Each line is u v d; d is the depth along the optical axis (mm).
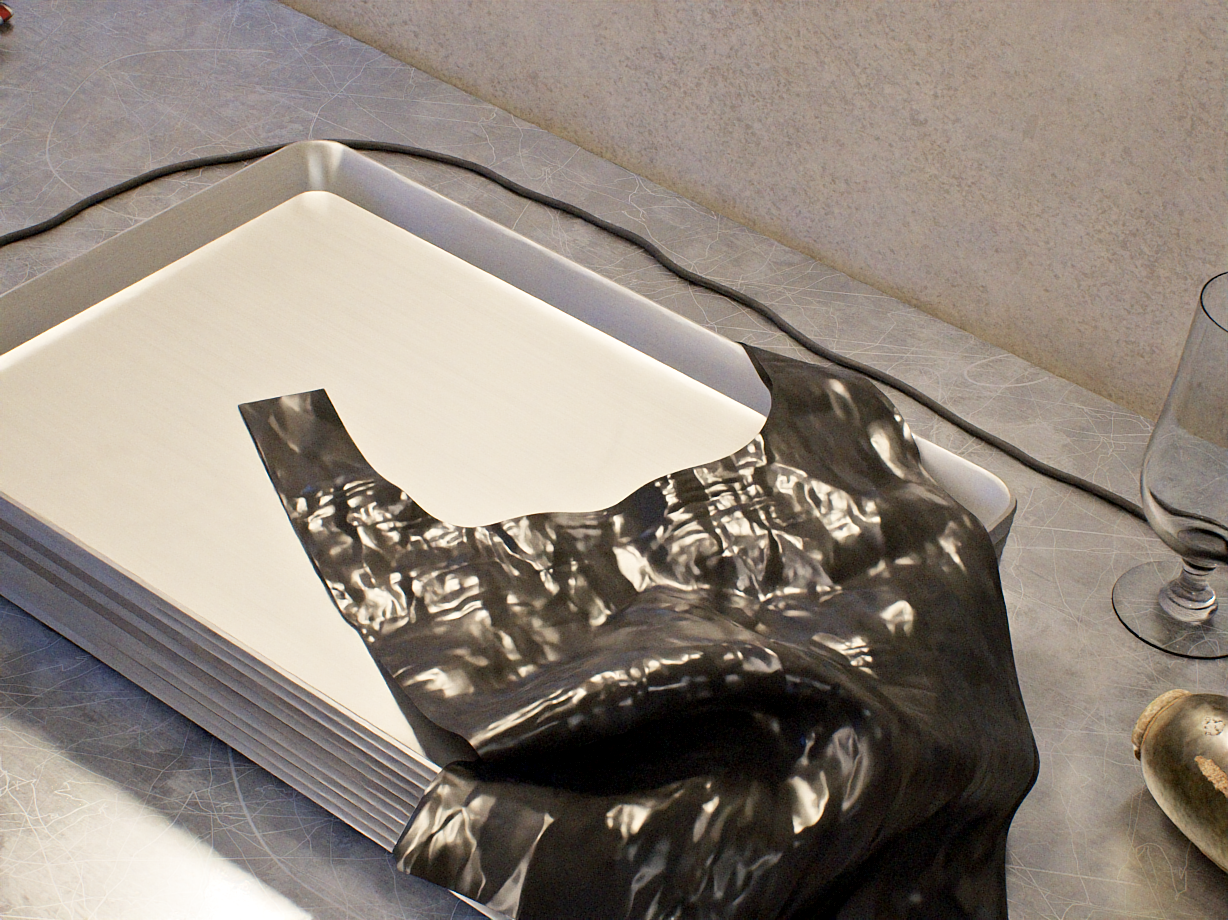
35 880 1080
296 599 1148
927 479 1222
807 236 1538
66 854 1092
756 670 1048
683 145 1567
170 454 1222
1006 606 1271
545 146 1578
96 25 1648
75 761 1136
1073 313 1441
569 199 1533
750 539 1185
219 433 1237
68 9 1661
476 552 1172
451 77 1666
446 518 1201
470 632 1127
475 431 1256
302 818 1120
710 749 1060
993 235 1451
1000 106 1409
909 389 1402
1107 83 1361
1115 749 1197
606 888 1003
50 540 1141
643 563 1183
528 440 1253
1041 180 1414
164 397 1256
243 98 1593
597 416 1273
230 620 1134
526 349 1313
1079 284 1430
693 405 1287
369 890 1090
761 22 1487
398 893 1090
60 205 1482
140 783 1128
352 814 1088
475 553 1172
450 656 1111
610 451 1252
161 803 1120
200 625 1096
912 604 1139
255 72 1619
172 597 1142
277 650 1121
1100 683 1232
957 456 1231
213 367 1279
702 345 1298
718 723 1070
